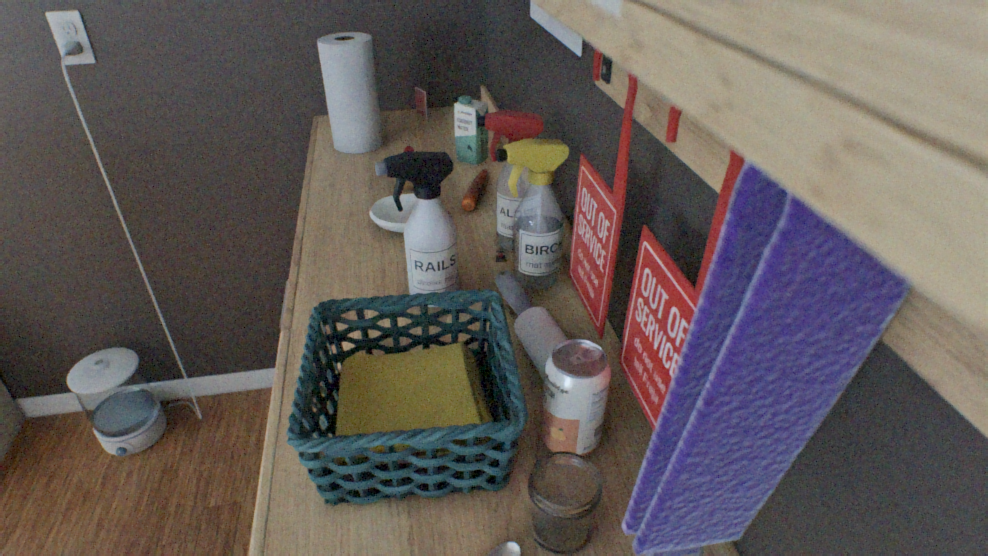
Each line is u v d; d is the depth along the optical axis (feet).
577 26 0.877
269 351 6.289
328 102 4.176
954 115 0.313
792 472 1.494
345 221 3.481
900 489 1.155
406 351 2.374
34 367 5.871
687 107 0.591
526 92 3.745
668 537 1.374
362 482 1.833
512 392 1.874
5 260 5.194
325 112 4.990
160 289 5.641
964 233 0.315
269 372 6.414
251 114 4.887
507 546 1.791
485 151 4.137
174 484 5.478
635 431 2.177
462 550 1.800
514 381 1.893
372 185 3.872
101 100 4.611
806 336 1.025
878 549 1.228
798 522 1.490
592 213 2.179
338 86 4.036
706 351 1.164
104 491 5.411
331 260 3.137
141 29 4.387
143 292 5.626
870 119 0.371
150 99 4.675
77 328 5.713
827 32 0.396
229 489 5.435
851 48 0.377
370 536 1.839
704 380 1.211
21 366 5.837
